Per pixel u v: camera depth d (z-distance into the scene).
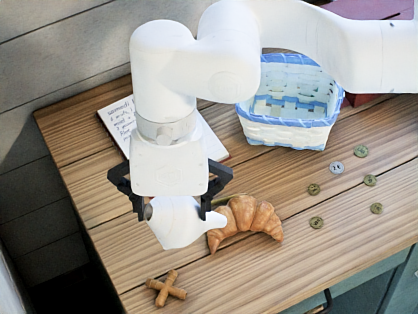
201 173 1.021
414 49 0.871
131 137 0.992
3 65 1.385
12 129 1.531
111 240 1.362
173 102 0.926
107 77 1.549
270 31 0.966
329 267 1.333
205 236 1.367
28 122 1.538
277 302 1.299
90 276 2.151
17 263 1.921
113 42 1.479
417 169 1.440
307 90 1.479
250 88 0.884
